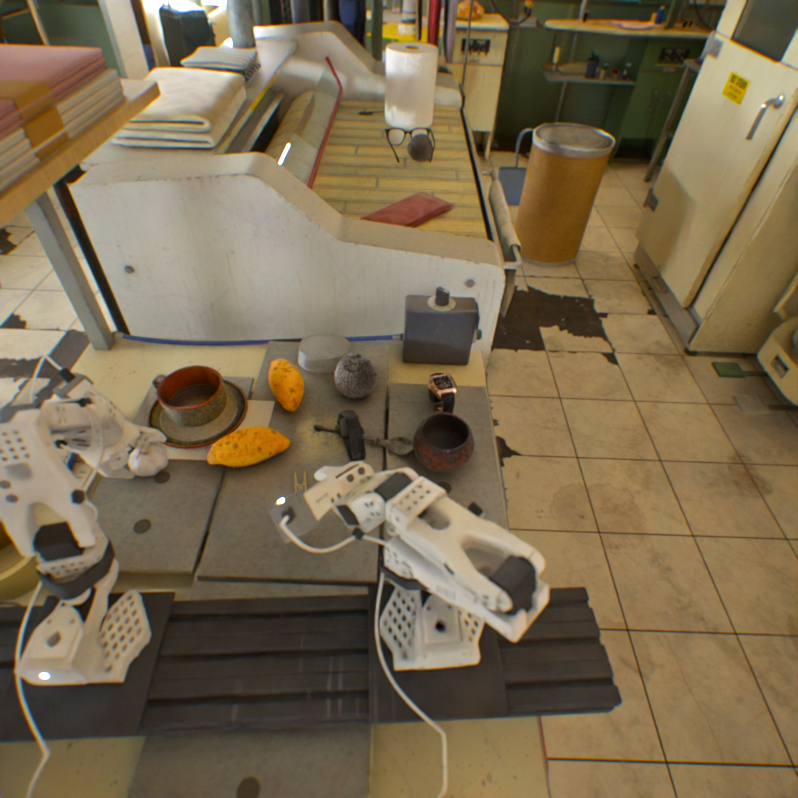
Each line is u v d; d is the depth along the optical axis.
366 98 1.870
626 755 1.308
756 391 2.302
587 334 2.567
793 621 1.568
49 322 2.474
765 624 1.558
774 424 2.160
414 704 0.493
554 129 2.765
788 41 1.813
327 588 0.618
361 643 0.536
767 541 1.761
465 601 0.421
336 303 1.058
